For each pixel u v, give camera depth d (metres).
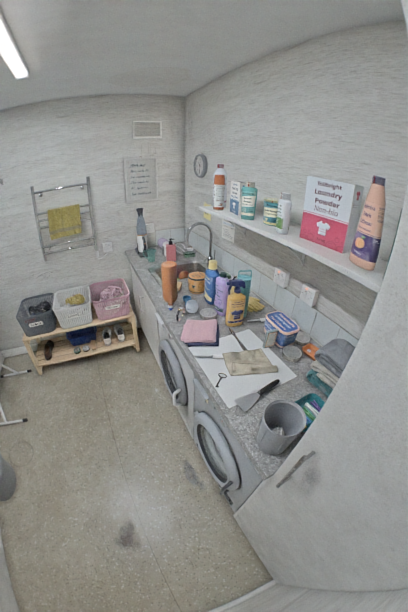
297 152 0.932
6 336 2.079
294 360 0.986
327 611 0.206
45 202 1.714
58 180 1.675
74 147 1.594
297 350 1.019
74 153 1.620
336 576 0.300
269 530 0.641
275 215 0.959
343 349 0.812
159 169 1.981
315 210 0.760
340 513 0.332
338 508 0.339
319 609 0.235
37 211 1.718
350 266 0.625
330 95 0.652
